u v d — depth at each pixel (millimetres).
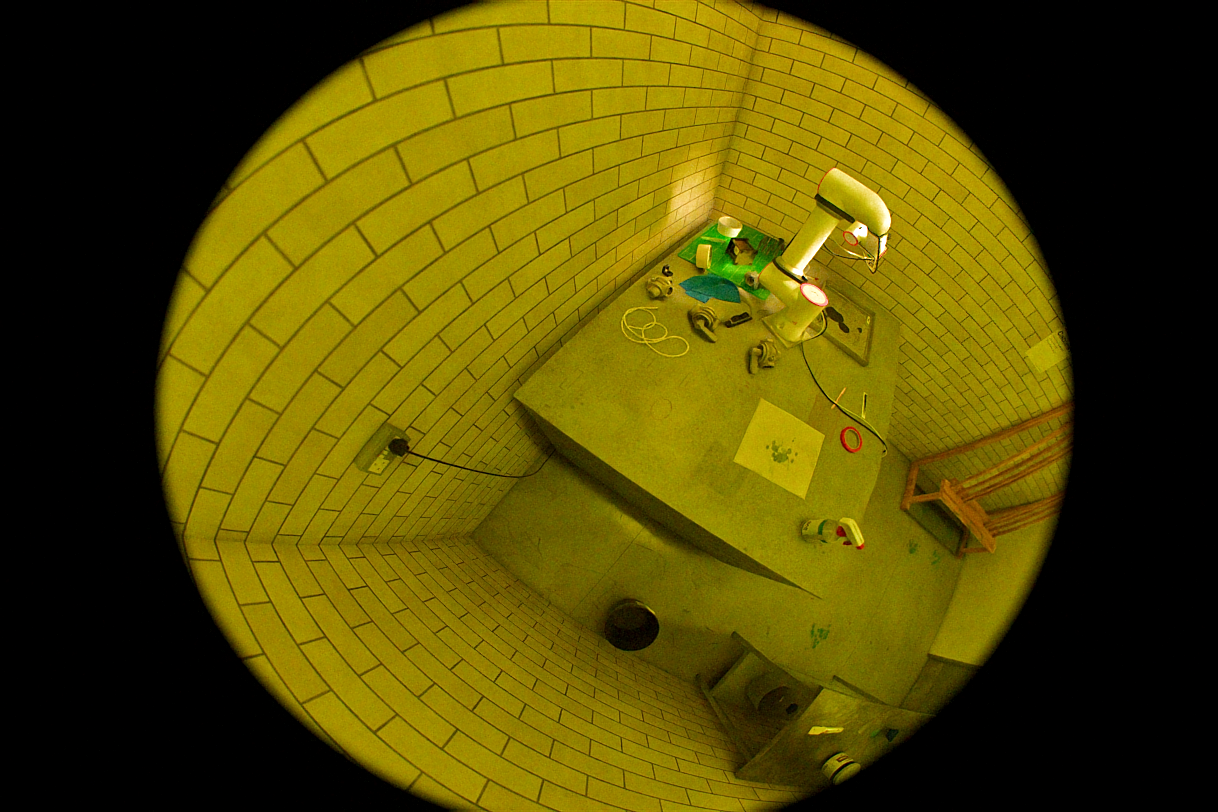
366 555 685
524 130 382
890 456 1788
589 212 727
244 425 262
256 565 284
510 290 709
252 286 193
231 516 257
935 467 1579
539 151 449
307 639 262
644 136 619
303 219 208
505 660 693
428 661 478
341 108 130
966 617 927
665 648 1316
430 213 385
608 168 637
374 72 117
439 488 991
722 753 550
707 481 800
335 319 357
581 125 458
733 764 478
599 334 990
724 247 1226
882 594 1352
